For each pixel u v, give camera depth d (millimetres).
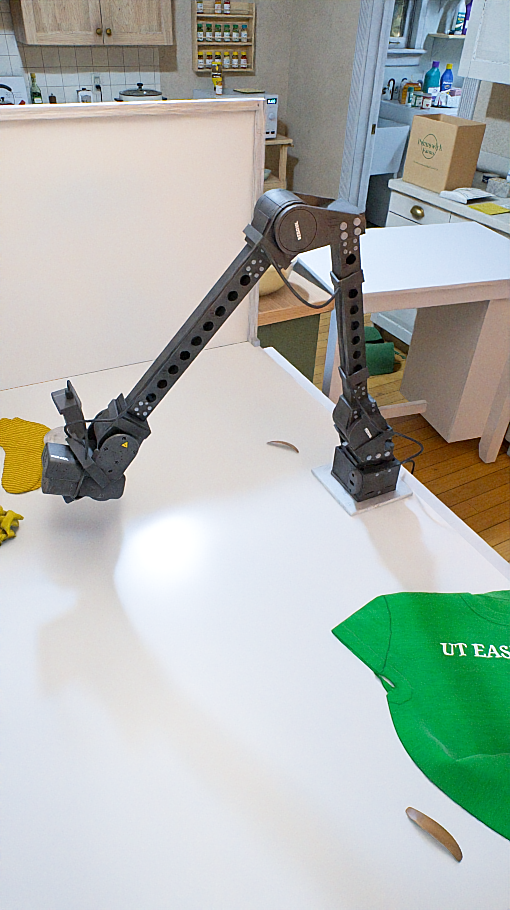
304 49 4429
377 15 3792
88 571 984
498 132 3231
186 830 687
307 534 1069
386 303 2057
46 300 1336
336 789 728
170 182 1313
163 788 722
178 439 1280
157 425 1317
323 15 4157
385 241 2394
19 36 3622
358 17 3881
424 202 3006
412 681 842
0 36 3683
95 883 643
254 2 4272
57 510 1094
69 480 901
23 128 1133
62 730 773
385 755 763
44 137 1157
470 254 2309
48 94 3971
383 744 774
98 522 1074
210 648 877
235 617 922
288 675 847
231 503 1126
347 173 4357
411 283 2053
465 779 720
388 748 770
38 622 902
